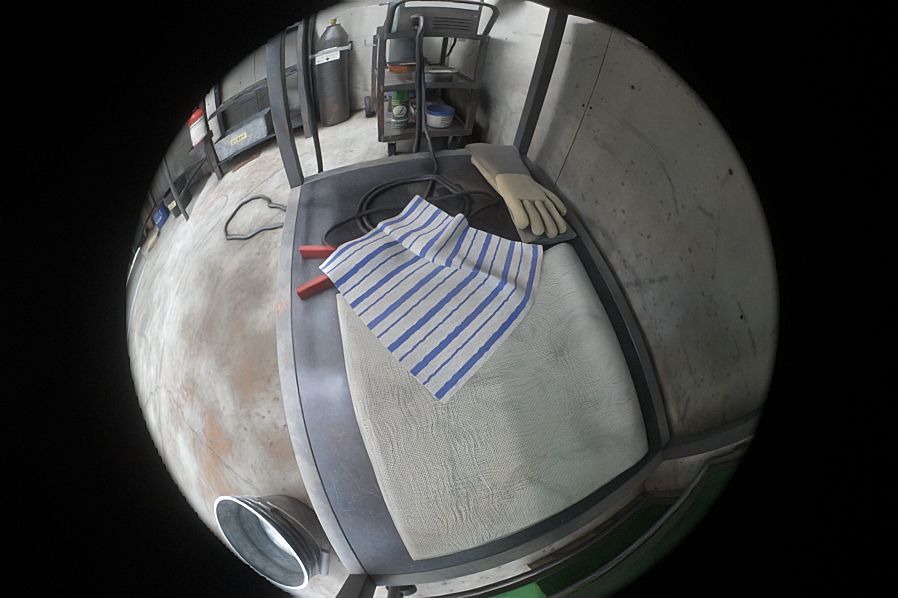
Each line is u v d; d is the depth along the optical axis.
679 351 0.414
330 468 0.320
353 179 0.590
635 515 0.329
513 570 0.382
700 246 0.312
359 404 0.368
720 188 0.203
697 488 0.202
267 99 0.810
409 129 0.874
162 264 0.629
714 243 0.270
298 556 0.199
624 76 0.272
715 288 0.292
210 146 0.666
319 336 0.412
